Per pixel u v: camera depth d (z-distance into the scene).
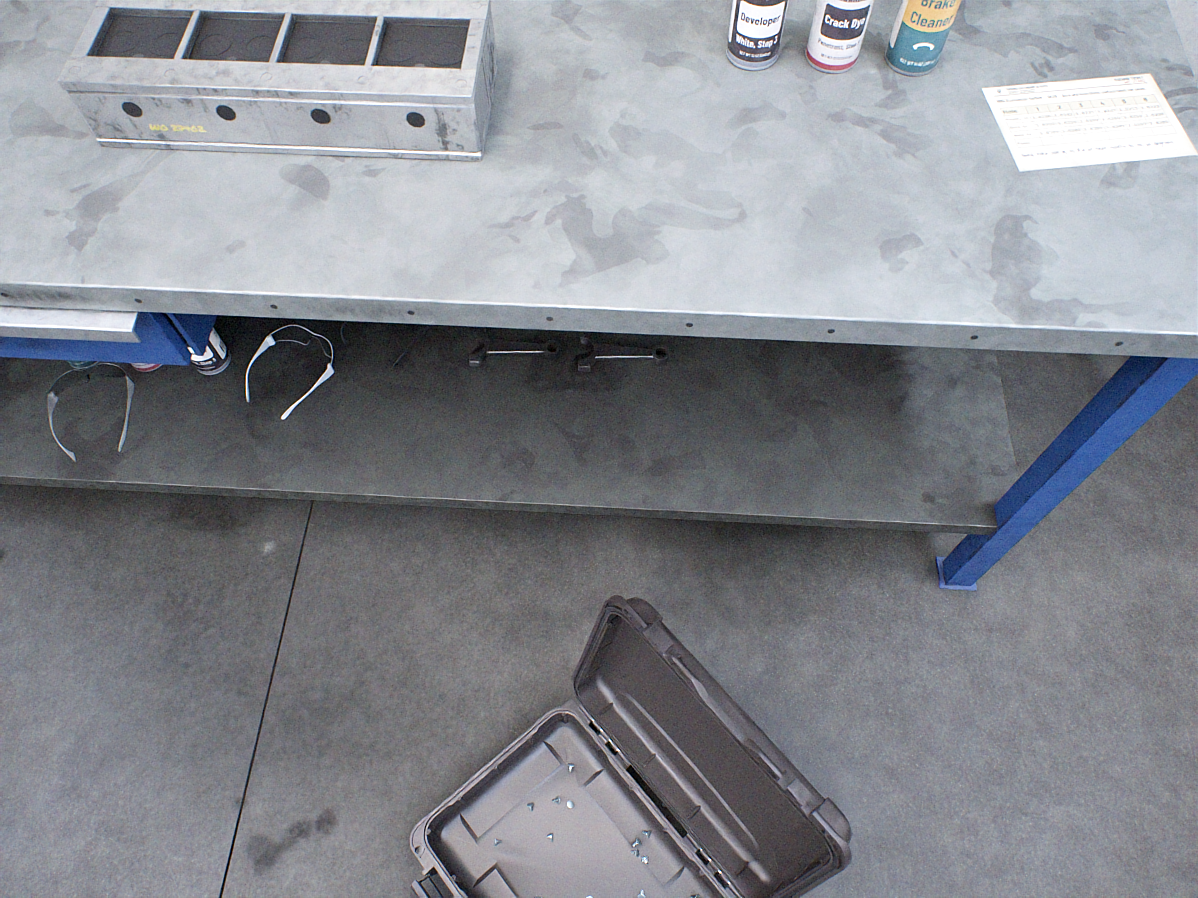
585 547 1.762
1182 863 1.488
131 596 1.721
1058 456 1.285
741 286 0.962
